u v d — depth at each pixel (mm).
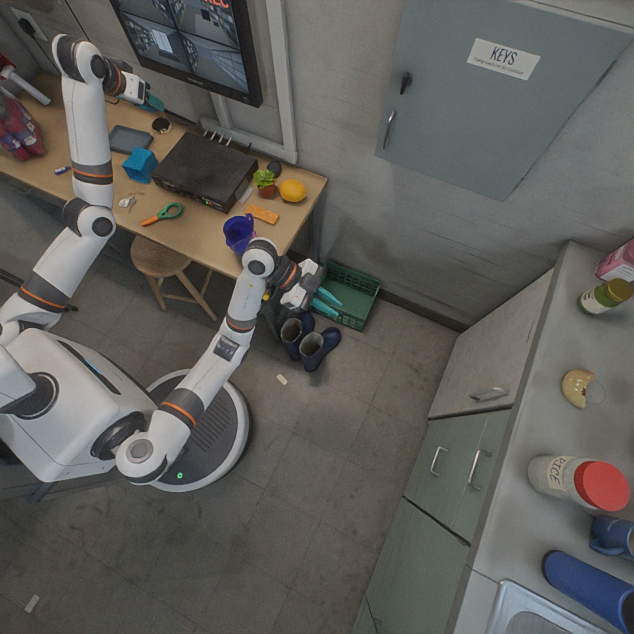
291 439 1606
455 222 1105
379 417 1635
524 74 600
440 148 801
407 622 896
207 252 1094
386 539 1364
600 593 556
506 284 1265
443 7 569
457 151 789
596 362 842
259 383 1695
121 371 846
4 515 1511
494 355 1149
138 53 985
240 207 1151
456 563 799
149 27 887
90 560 1451
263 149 1183
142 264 1413
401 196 1111
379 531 1477
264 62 906
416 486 1306
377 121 909
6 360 441
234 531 1482
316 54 823
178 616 1383
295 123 1042
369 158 1032
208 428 1374
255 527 1486
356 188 1175
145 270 1403
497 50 587
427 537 1012
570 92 593
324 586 1412
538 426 793
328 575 1425
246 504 1516
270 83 956
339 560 1442
